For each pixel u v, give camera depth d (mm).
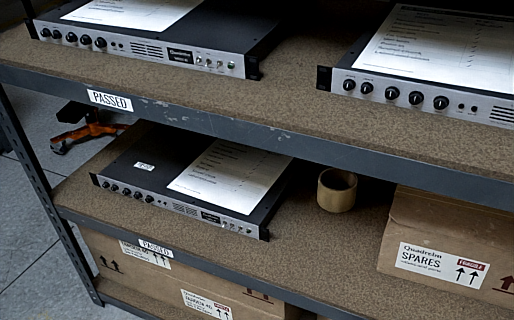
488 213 848
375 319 867
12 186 1945
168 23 841
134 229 1065
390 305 885
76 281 1553
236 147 1219
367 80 674
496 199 584
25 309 1476
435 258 858
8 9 3569
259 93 722
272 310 1121
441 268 869
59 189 1183
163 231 1056
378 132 630
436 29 777
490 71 660
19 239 1711
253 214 1028
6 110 1010
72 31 857
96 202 1140
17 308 1480
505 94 613
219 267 995
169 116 754
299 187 1153
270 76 763
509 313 862
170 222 1077
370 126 642
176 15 869
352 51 726
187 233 1049
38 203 1858
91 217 1111
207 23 836
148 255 1207
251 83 747
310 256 984
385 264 924
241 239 1029
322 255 985
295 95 713
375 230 1034
